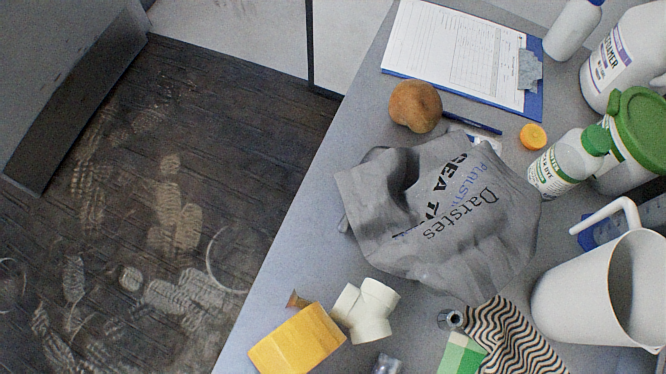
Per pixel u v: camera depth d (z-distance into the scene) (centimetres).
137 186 151.5
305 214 57.9
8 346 127.5
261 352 41.8
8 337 128.7
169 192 150.7
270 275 54.9
